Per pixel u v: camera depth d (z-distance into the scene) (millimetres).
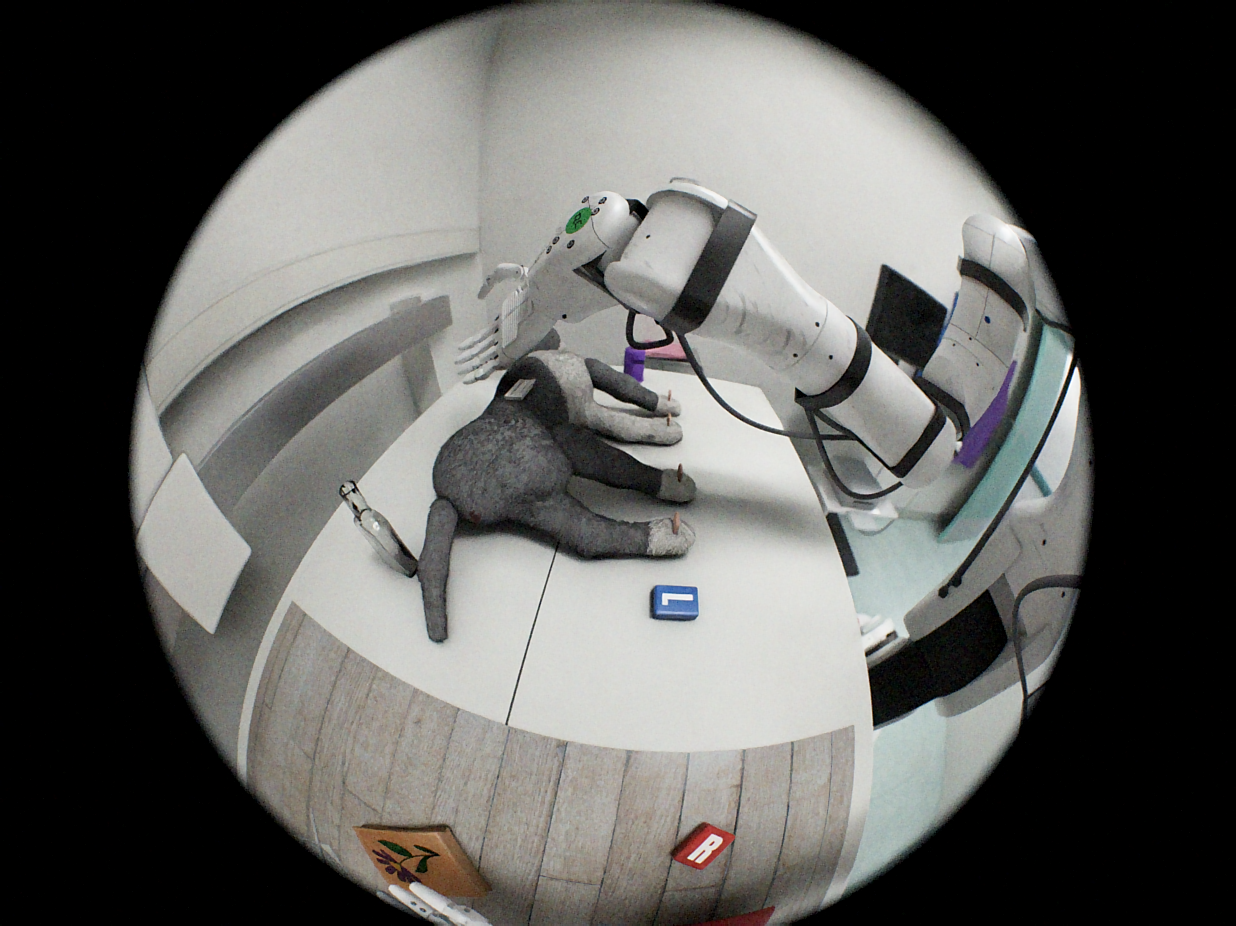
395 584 239
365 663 170
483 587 252
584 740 160
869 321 587
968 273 79
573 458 279
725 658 211
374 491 330
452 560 270
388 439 638
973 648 110
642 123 456
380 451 614
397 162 294
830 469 252
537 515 274
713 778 132
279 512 314
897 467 190
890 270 445
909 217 374
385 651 186
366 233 351
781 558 287
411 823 69
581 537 267
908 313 502
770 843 70
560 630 229
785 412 1086
